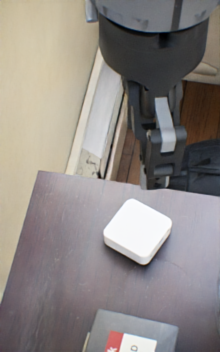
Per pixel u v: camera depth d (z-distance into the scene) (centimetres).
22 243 82.7
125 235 81.3
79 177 86.9
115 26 58.0
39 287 80.2
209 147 159.6
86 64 160.9
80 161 159.8
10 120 108.4
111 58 60.7
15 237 121.8
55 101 136.0
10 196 114.8
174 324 78.1
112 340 75.4
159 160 63.2
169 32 57.8
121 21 56.2
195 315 78.6
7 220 115.2
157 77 60.3
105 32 59.6
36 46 116.7
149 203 85.1
